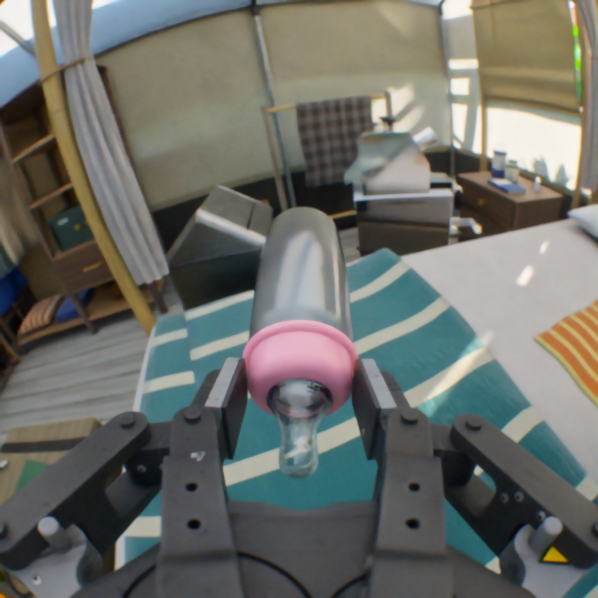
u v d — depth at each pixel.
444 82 1.797
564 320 0.540
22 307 2.094
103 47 1.213
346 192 2.214
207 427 0.074
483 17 1.072
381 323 0.652
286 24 1.422
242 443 0.475
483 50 1.222
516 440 0.361
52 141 1.173
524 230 0.893
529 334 0.542
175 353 0.685
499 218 1.265
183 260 0.925
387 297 0.716
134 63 1.358
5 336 1.867
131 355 1.580
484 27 1.111
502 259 0.773
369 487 0.383
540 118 1.180
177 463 0.054
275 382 0.116
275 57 1.556
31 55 0.872
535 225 1.212
